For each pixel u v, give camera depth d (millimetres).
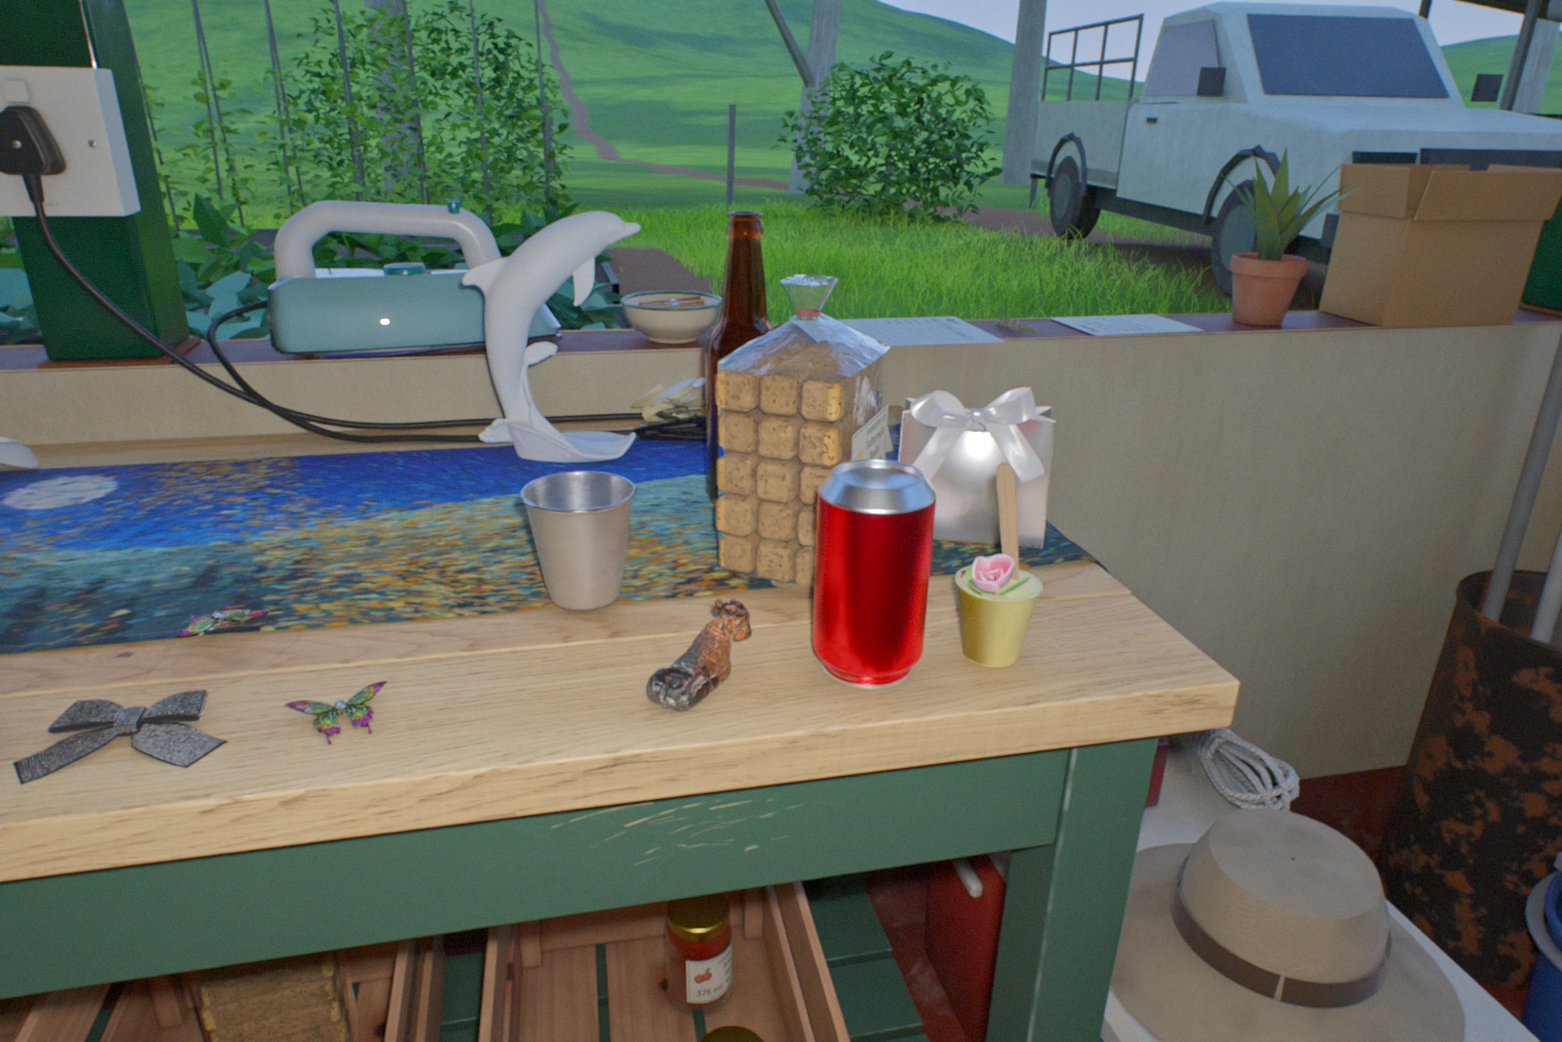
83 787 492
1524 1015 1221
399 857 557
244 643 624
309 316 992
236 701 564
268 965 981
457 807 516
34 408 965
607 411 1091
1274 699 1473
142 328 920
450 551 751
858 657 574
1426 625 1486
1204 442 1277
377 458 945
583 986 1149
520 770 516
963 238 9080
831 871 631
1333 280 1340
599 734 541
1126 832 670
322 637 633
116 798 485
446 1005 1132
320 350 1005
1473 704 1317
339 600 672
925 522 553
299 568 718
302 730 539
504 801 521
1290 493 1338
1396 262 1241
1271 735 1500
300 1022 1007
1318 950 866
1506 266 1275
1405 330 1282
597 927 1197
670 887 607
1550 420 1318
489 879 576
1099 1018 736
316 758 517
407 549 752
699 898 1117
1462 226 1239
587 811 574
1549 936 1166
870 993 1159
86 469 903
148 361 973
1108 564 1315
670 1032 1094
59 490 854
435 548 755
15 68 832
